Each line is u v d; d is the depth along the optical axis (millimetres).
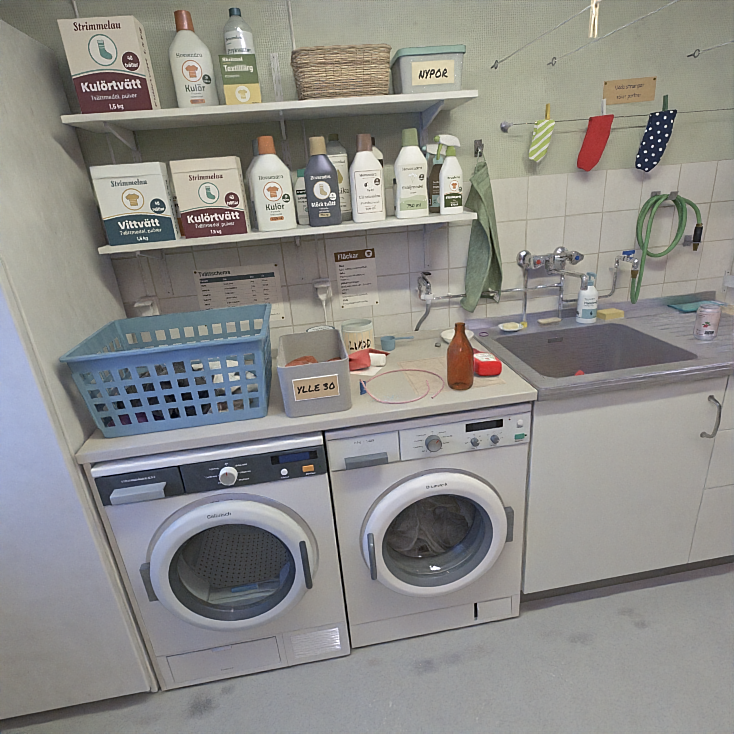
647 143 1668
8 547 1202
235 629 1390
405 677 1491
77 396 1231
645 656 1495
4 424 1090
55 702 1404
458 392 1331
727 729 1287
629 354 1760
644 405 1401
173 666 1467
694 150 1763
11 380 1057
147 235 1378
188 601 1345
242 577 1613
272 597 1396
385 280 1760
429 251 1746
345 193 1535
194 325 1479
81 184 1411
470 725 1347
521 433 1368
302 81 1310
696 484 1545
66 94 1416
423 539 1618
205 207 1380
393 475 1359
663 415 1425
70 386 1203
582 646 1542
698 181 1806
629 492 1514
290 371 1207
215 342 1149
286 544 1312
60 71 1394
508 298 1859
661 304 1952
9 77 1105
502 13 1512
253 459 1246
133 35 1202
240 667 1510
